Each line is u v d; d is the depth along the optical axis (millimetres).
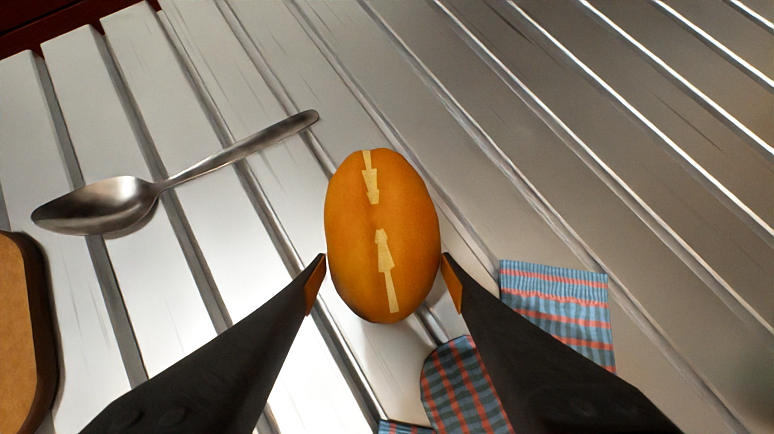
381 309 145
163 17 278
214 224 197
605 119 216
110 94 235
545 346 84
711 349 165
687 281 177
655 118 215
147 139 234
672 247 192
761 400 156
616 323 171
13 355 163
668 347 170
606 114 217
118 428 58
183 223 210
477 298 113
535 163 205
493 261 189
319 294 181
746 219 194
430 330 183
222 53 246
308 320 175
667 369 162
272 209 200
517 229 190
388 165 158
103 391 166
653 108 218
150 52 248
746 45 235
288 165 210
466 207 196
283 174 207
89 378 168
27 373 160
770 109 215
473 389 156
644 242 186
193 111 227
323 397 162
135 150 217
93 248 195
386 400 161
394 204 146
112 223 192
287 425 158
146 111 228
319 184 204
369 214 147
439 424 152
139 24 259
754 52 233
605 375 73
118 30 258
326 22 255
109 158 215
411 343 170
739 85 223
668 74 232
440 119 219
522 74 231
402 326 173
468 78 231
